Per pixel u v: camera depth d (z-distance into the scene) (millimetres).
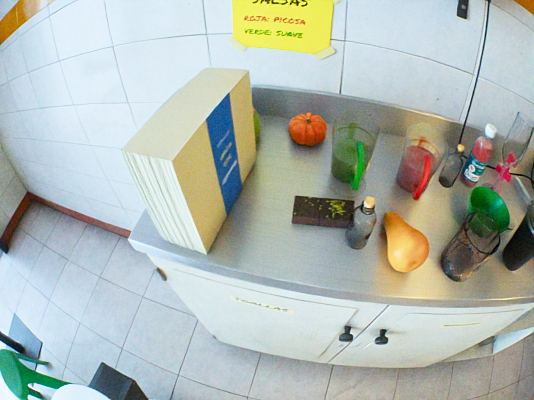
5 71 755
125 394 456
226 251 458
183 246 460
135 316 1233
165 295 1326
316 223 481
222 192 462
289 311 545
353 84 600
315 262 440
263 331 731
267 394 994
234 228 488
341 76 596
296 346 804
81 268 1399
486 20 339
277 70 623
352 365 966
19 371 512
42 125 989
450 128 581
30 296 1205
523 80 408
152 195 376
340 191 535
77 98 818
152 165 323
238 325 744
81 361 1001
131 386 486
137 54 653
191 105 381
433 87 539
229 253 455
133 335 1161
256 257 450
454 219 477
